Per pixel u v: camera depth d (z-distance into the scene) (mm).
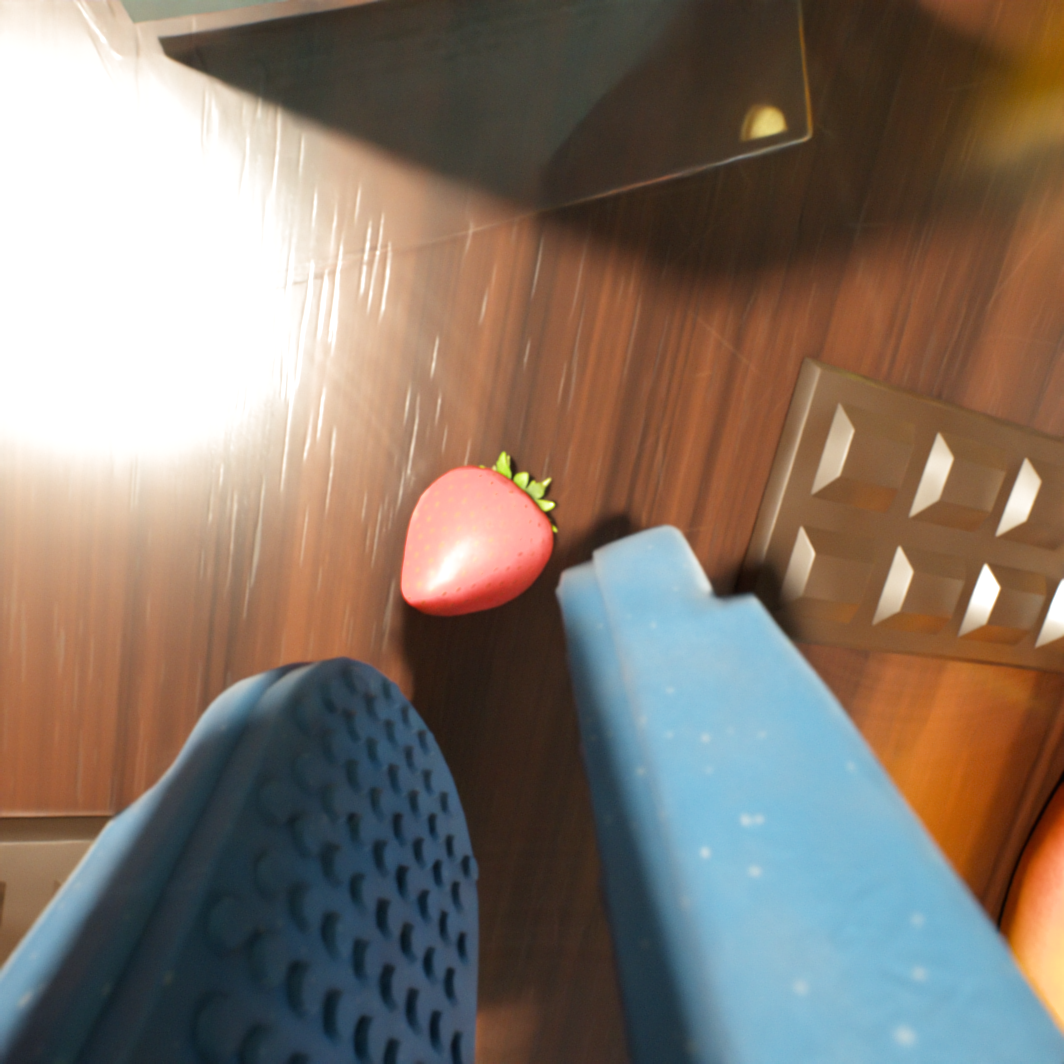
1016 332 144
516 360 112
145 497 100
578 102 104
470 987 60
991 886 196
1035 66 128
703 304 119
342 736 53
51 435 94
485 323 108
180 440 99
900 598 144
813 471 132
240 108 91
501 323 109
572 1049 159
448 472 102
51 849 105
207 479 102
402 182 99
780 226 120
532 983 150
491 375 111
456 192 102
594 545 125
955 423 140
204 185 92
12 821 105
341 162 96
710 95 110
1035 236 139
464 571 92
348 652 116
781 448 131
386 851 53
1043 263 141
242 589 108
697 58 108
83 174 88
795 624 141
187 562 104
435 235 103
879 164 123
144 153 89
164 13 81
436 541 93
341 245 99
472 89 99
